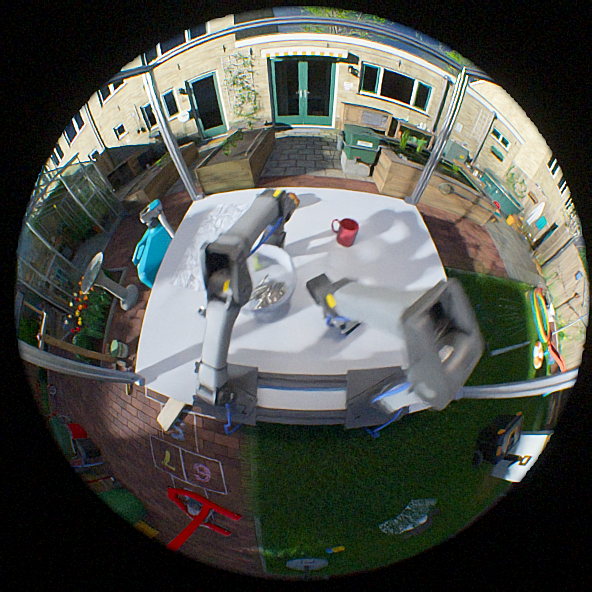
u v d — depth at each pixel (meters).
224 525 0.459
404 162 1.505
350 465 0.851
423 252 0.714
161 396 1.033
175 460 0.778
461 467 0.582
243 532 0.435
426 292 0.161
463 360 0.119
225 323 0.319
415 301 0.159
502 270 1.564
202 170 1.675
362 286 0.283
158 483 0.578
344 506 0.628
